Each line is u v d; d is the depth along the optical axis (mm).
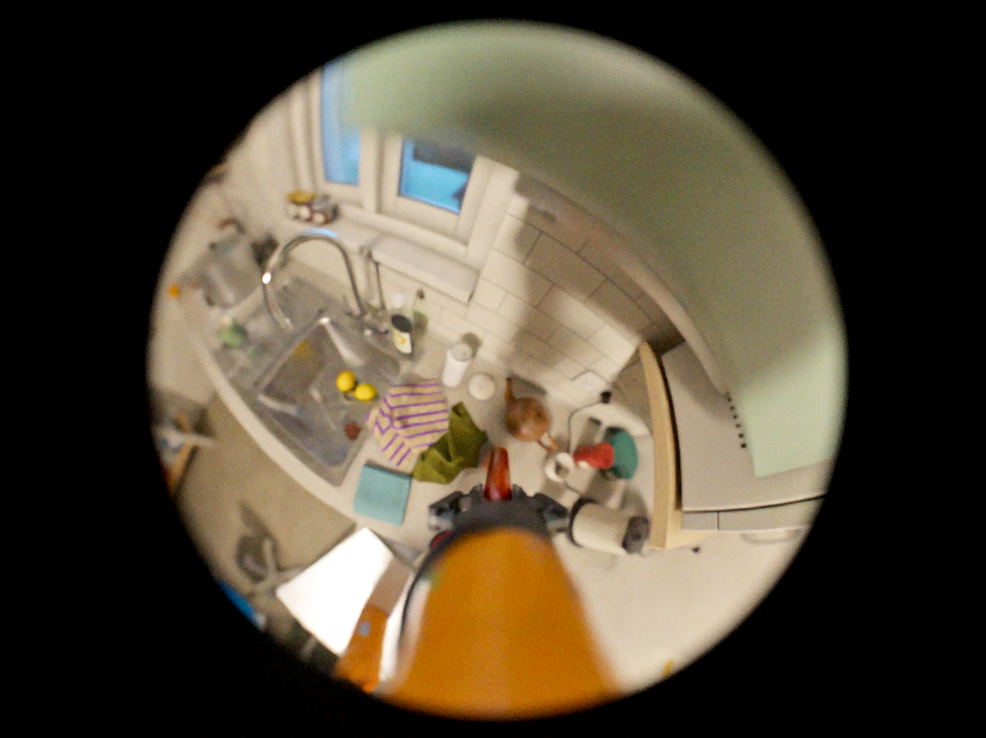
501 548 54
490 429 524
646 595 220
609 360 418
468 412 521
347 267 296
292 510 569
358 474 332
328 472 298
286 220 275
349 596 169
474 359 615
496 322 458
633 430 654
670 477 162
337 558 216
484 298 407
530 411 461
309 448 310
